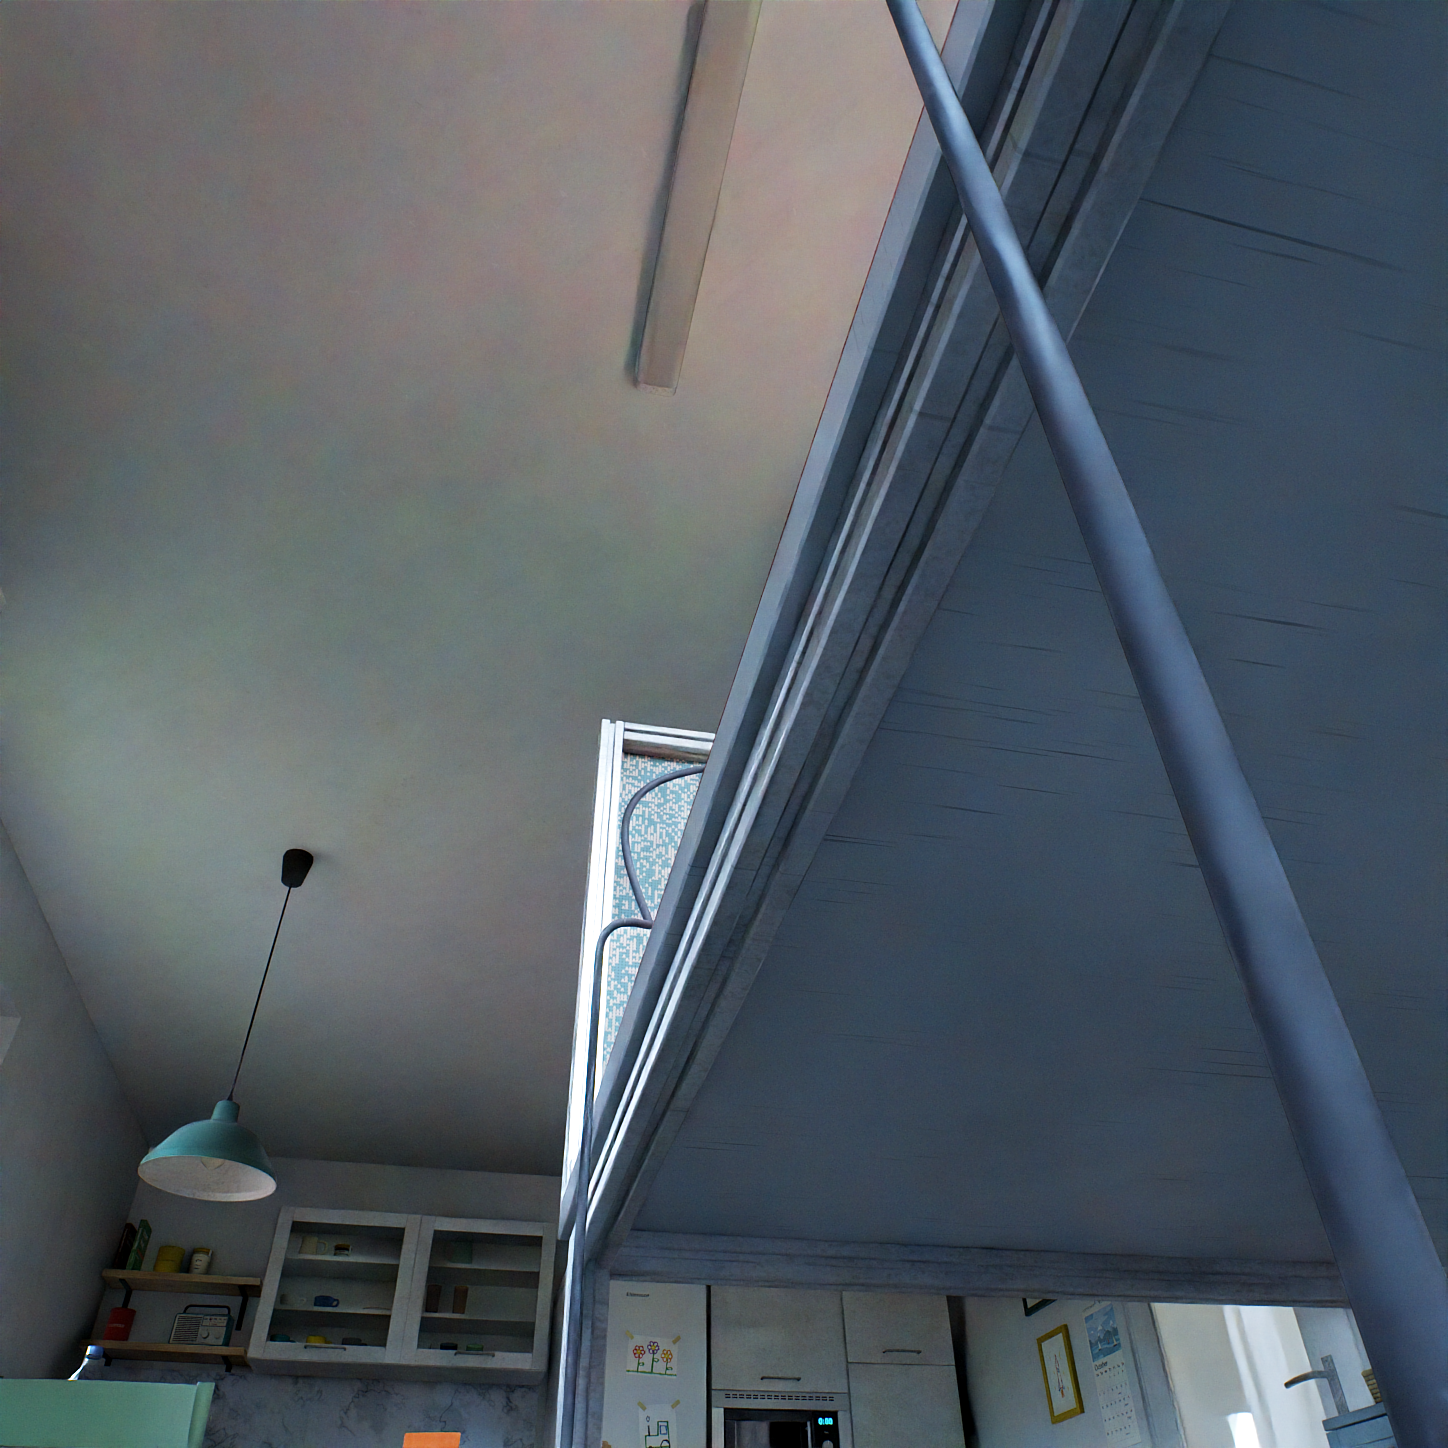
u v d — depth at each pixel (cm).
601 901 130.0
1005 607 44.9
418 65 177.9
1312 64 29.7
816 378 222.6
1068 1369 414.8
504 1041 445.6
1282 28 29.0
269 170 190.0
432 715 297.4
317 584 261.9
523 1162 547.4
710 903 56.3
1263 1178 96.6
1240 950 8.1
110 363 217.2
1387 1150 7.0
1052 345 13.4
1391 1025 74.2
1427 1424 6.0
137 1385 177.7
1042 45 28.1
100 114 182.2
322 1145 528.4
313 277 204.8
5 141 185.0
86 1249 455.3
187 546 252.5
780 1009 71.0
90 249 199.7
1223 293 34.8
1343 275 34.3
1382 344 36.1
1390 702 49.5
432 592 264.4
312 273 204.2
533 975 405.0
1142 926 63.9
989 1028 73.5
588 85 180.7
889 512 36.6
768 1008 70.8
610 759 144.3
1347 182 32.1
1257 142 31.3
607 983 122.7
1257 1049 76.6
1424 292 34.8
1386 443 39.1
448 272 204.7
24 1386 175.9
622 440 233.1
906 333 35.8
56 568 256.7
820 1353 479.4
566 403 226.1
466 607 268.2
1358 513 41.4
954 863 58.7
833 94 182.3
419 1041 444.8
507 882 358.7
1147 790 54.2
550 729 302.4
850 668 43.4
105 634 273.0
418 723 299.8
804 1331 483.9
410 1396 485.2
